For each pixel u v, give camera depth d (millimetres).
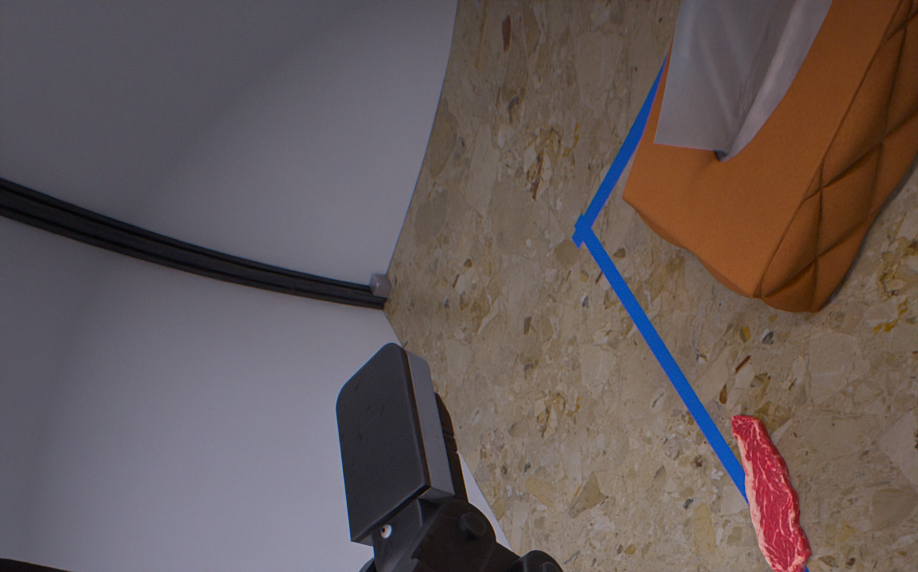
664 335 555
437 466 119
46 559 506
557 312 637
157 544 544
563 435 665
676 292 539
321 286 777
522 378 690
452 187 706
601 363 610
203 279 711
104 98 616
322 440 686
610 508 639
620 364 595
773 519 504
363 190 726
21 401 559
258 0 599
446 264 740
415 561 97
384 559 118
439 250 743
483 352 726
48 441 551
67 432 560
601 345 606
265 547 590
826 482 480
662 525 597
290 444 661
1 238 630
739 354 510
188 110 630
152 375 622
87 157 639
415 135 706
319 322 771
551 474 689
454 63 665
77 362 596
